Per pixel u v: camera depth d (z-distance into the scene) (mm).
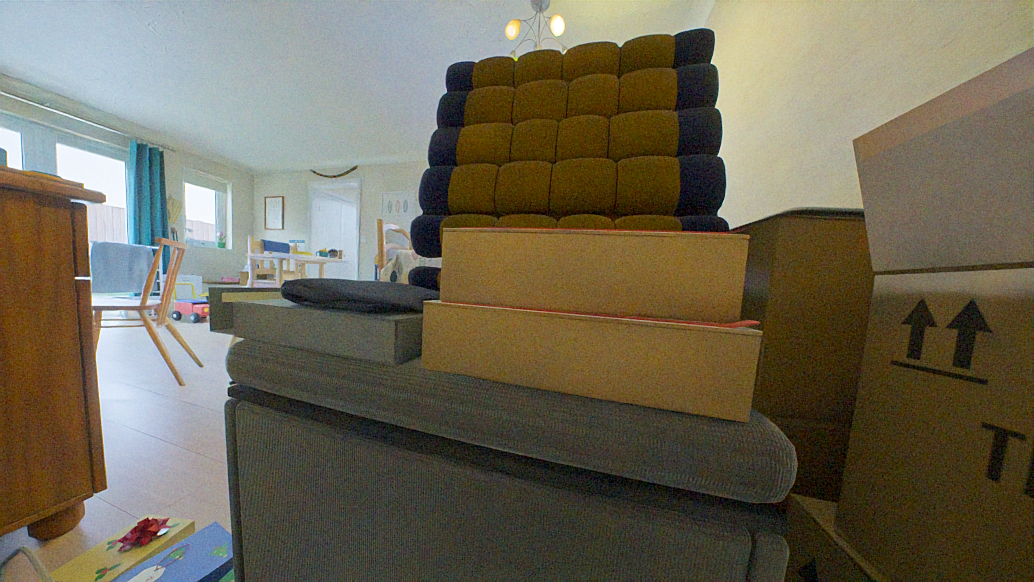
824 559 246
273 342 277
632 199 426
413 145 3254
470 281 222
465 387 214
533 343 204
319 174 3906
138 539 483
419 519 226
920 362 195
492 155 504
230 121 2866
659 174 415
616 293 196
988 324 163
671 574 174
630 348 184
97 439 561
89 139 2777
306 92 2351
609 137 462
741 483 158
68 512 537
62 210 501
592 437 181
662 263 188
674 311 188
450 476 215
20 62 2081
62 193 490
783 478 153
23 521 480
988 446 159
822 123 682
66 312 514
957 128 166
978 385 165
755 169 955
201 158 3616
